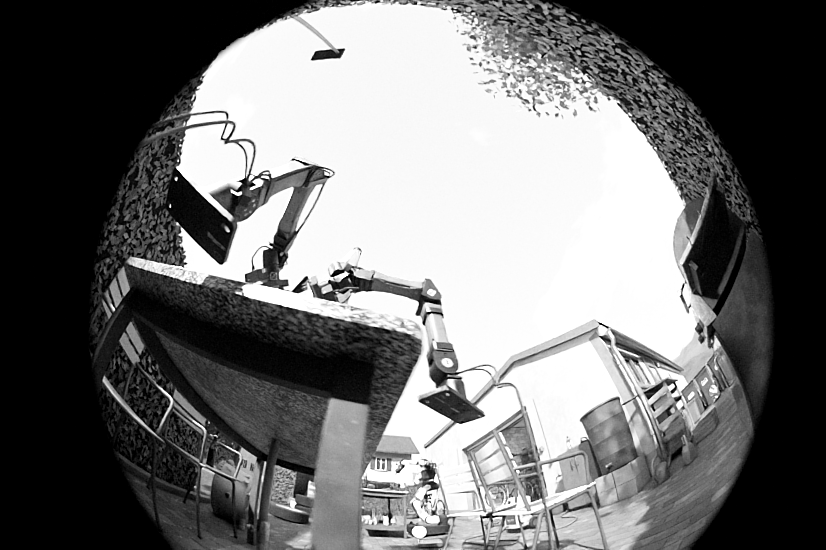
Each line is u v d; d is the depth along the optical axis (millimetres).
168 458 389
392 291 736
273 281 518
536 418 3415
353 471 173
